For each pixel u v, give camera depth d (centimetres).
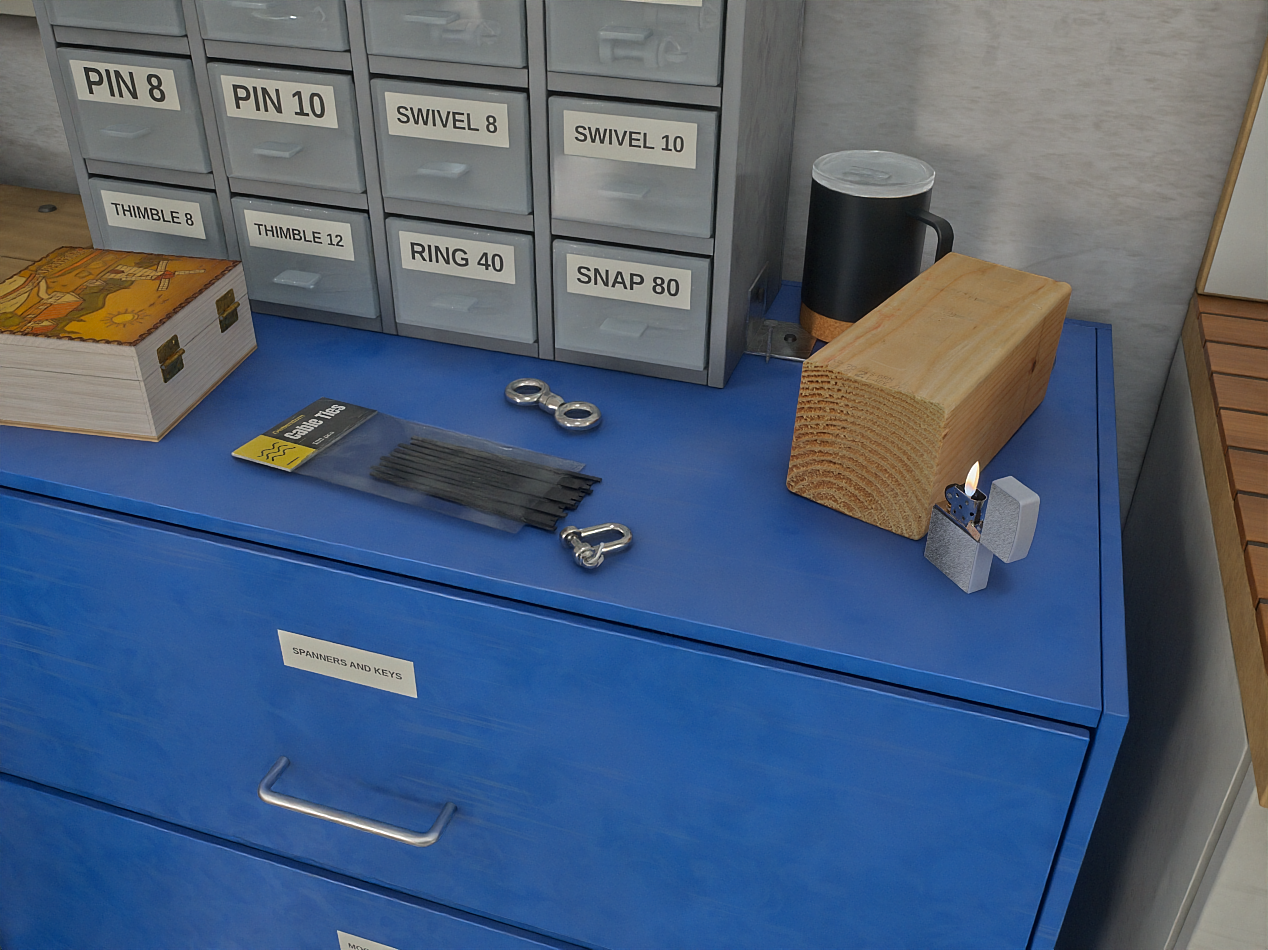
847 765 60.3
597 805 68.1
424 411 77.4
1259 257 82.8
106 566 71.3
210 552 67.5
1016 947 63.1
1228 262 83.6
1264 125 78.4
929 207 83.1
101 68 82.7
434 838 70.2
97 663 76.8
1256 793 51.3
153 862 87.6
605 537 65.4
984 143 88.2
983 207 90.7
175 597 70.7
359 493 68.9
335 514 67.0
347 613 66.5
